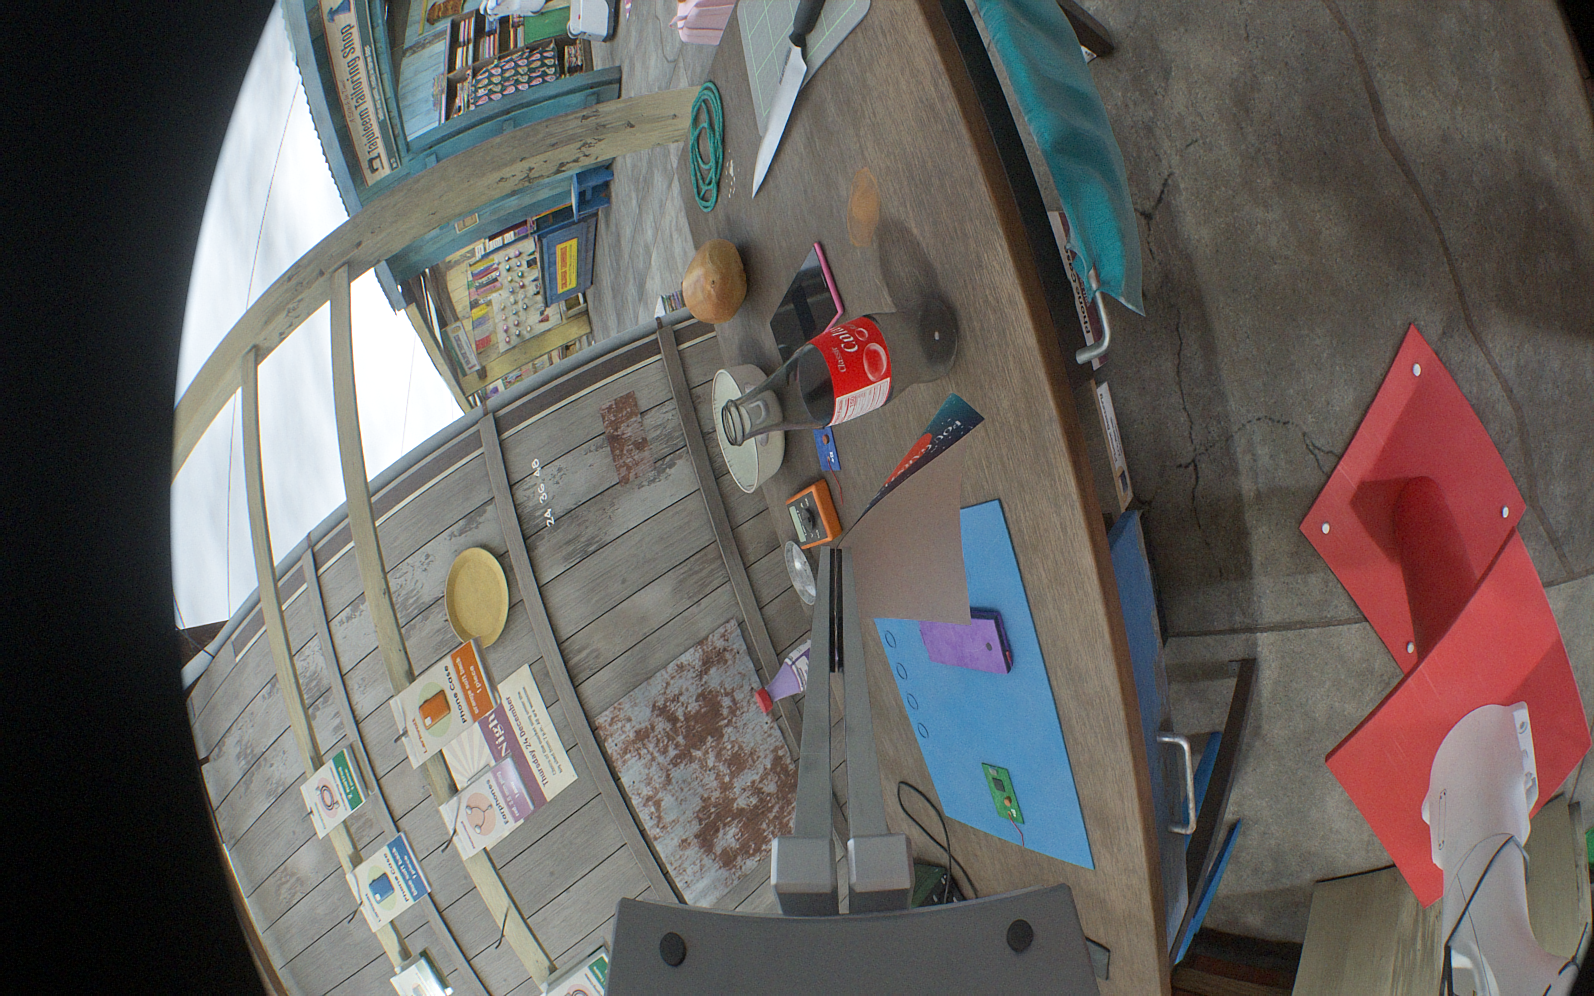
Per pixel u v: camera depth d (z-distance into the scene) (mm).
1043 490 395
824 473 641
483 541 1321
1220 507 972
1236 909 1183
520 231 5575
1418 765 300
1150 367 1009
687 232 2585
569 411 1610
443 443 1236
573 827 1424
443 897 932
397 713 346
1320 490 773
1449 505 519
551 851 1336
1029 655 462
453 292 4791
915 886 777
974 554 475
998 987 79
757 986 73
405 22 1762
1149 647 465
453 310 3594
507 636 1357
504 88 2328
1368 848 772
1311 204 623
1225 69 649
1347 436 698
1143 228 912
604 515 1689
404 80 1983
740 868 1875
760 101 494
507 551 1401
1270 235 711
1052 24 380
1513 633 185
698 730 1845
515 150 537
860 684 141
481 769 1192
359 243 320
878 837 102
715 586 1991
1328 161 564
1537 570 328
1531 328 275
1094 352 379
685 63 2064
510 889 1169
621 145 715
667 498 1880
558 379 1581
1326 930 767
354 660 821
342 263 297
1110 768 429
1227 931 1230
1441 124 335
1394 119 420
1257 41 575
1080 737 447
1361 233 559
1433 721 282
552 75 2640
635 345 1822
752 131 529
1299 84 549
